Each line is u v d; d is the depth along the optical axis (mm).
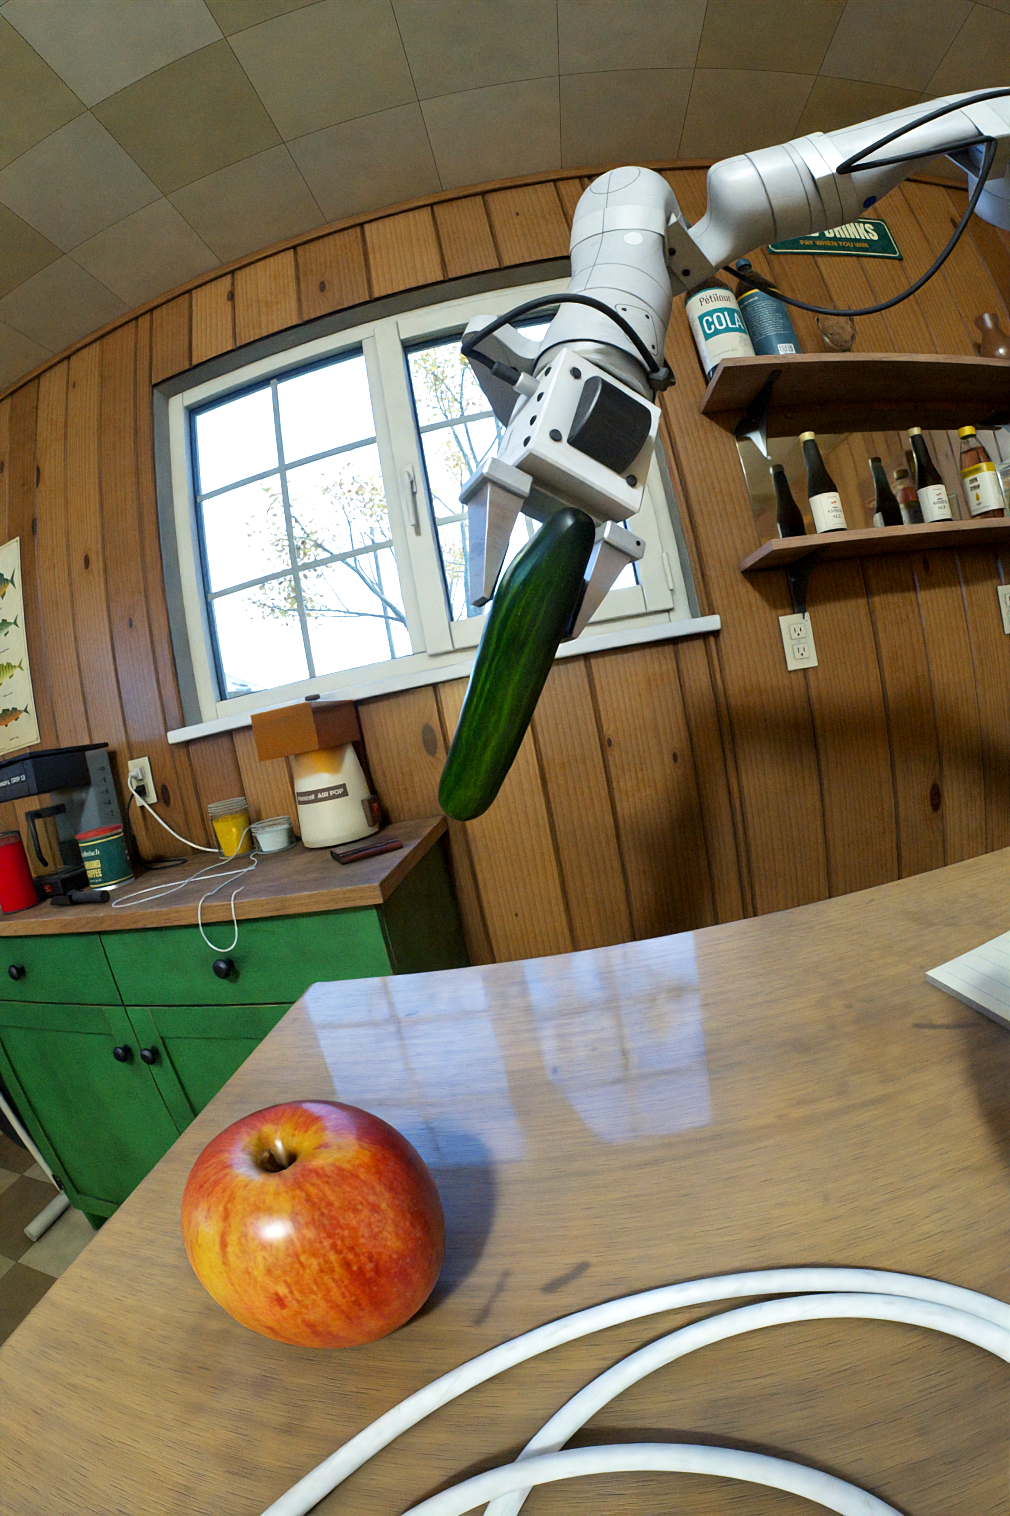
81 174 652
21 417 1194
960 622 1097
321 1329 88
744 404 1062
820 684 1136
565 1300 117
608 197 281
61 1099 895
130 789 1184
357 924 786
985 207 236
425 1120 209
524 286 1163
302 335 1179
